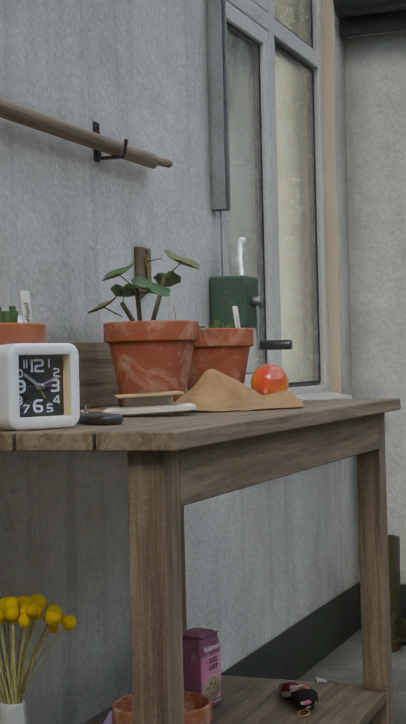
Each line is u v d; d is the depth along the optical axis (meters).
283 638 3.797
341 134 4.586
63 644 2.519
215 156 3.334
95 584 2.655
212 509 3.293
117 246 2.797
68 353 1.747
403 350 4.579
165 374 2.429
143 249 2.887
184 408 2.069
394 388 4.589
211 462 1.776
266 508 3.698
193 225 3.222
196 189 3.247
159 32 3.050
